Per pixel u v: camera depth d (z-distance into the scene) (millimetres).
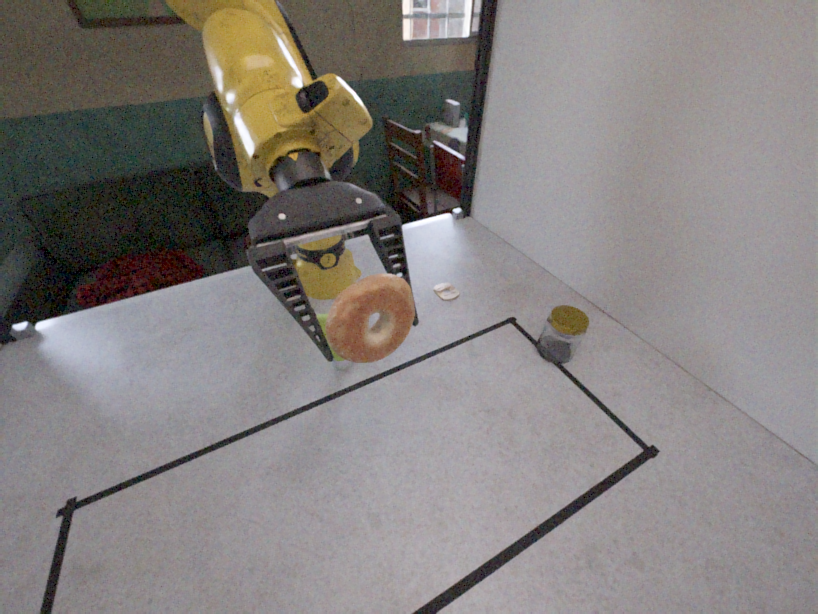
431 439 553
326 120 291
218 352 700
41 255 1376
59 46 1226
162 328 756
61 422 583
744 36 432
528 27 709
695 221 553
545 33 680
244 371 663
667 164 562
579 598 400
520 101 794
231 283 878
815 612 384
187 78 1456
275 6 410
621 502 478
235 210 1652
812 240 438
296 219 287
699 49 476
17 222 1473
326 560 432
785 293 480
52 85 1276
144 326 762
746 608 389
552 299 813
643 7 518
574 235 782
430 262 938
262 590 410
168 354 698
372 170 2149
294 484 503
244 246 1421
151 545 446
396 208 2119
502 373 651
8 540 450
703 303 582
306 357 687
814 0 372
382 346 288
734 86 456
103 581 417
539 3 669
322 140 313
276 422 579
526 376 645
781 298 485
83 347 716
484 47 807
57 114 1331
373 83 1832
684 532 448
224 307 807
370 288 252
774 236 470
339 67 1707
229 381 645
